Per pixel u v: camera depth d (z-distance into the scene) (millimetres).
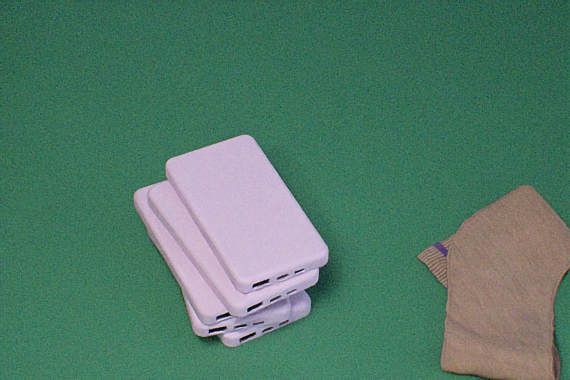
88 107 1353
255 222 1180
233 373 1170
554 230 1250
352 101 1362
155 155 1316
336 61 1395
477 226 1263
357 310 1211
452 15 1437
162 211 1205
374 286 1227
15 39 1408
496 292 1214
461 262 1238
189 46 1405
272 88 1371
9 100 1357
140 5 1441
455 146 1328
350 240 1258
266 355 1182
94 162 1310
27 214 1271
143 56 1396
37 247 1248
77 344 1186
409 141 1331
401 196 1290
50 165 1307
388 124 1344
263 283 1154
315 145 1326
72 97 1361
